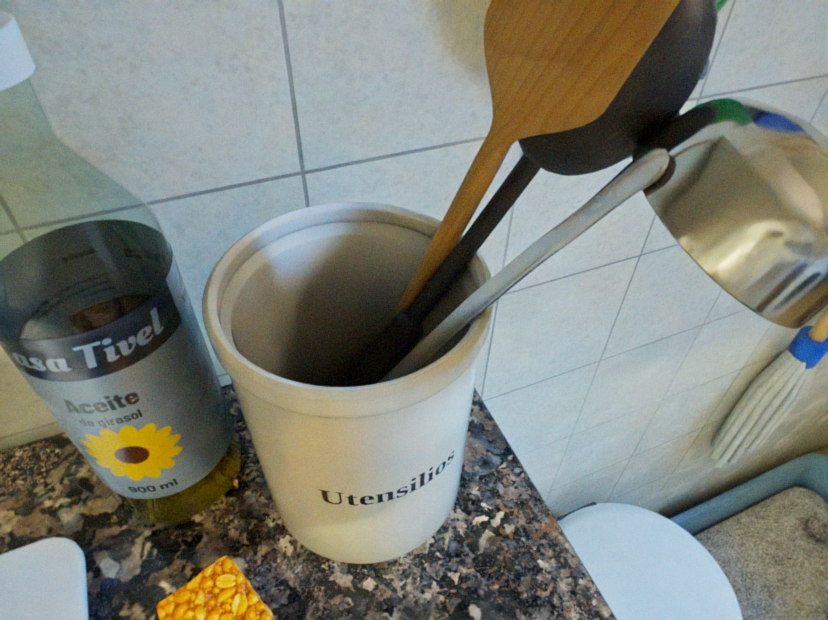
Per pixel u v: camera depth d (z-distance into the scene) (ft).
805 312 0.558
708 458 3.460
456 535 1.069
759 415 2.761
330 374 1.189
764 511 4.061
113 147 0.902
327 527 0.925
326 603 0.978
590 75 0.587
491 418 1.264
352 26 0.924
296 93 0.962
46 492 1.114
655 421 2.668
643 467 3.061
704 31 0.591
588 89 0.595
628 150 0.665
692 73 0.609
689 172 0.547
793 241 0.507
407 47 0.985
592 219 0.618
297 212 0.911
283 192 1.080
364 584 1.002
